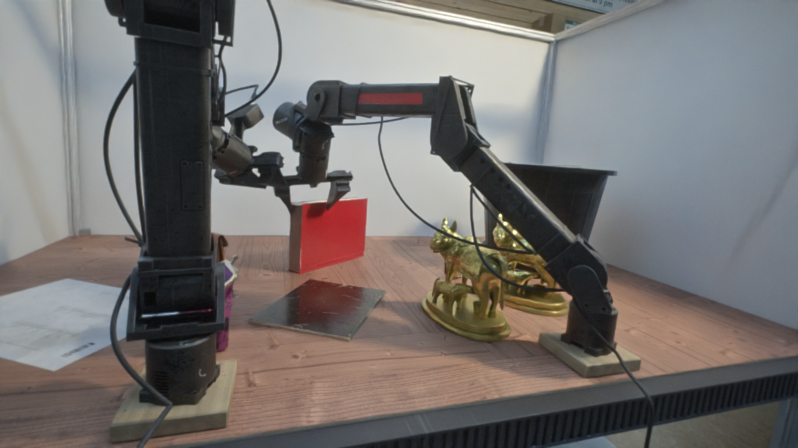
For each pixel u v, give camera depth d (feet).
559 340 1.802
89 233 3.286
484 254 1.941
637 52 3.380
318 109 2.178
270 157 2.118
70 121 3.096
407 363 1.617
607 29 3.693
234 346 1.652
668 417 1.592
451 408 1.360
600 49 3.768
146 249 1.180
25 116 2.617
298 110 2.303
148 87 0.988
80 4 3.050
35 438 1.081
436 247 2.105
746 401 1.747
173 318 1.259
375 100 2.053
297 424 1.211
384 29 3.796
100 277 2.338
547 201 2.796
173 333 1.167
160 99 1.007
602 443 3.480
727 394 1.685
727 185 2.684
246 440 1.143
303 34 3.579
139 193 1.227
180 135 1.053
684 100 2.981
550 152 4.414
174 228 1.129
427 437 1.236
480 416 1.328
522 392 1.470
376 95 2.048
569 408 1.408
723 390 1.672
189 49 0.994
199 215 1.143
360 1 3.624
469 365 1.637
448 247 2.155
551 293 2.381
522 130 4.449
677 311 2.478
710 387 1.636
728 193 2.676
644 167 3.289
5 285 2.117
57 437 1.091
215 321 1.222
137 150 1.183
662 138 3.142
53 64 2.929
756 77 2.537
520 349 1.812
